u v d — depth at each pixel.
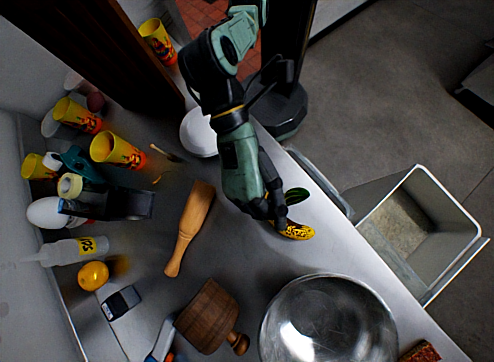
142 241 0.434
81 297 0.383
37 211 0.333
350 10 1.442
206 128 0.419
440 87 1.248
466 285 0.922
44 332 0.292
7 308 0.272
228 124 0.238
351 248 0.355
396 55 1.380
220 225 0.412
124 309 0.342
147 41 0.458
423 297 0.455
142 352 0.367
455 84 1.231
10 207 0.379
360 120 1.302
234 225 0.407
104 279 0.390
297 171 0.412
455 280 0.940
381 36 1.449
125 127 0.530
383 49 1.414
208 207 0.394
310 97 1.415
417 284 0.498
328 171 1.256
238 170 0.253
